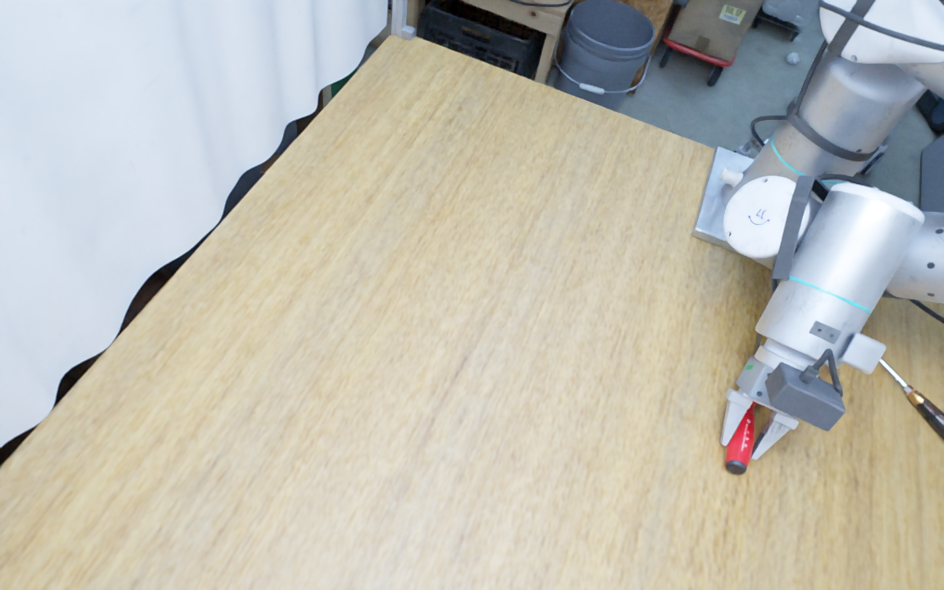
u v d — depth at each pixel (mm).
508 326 862
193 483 692
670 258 972
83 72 600
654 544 724
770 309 758
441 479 732
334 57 1056
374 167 993
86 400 727
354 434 748
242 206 914
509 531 710
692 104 2691
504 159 1044
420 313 854
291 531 678
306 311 832
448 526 704
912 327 962
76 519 656
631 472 769
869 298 709
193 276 838
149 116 686
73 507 662
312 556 668
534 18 2217
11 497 659
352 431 750
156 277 1571
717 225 1002
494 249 934
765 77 2880
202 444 717
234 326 805
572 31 2266
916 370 917
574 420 797
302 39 930
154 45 650
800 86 2878
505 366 827
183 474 696
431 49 1181
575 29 2236
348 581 659
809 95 861
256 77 857
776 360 746
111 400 731
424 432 761
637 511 743
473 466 746
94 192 677
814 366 677
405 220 942
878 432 849
